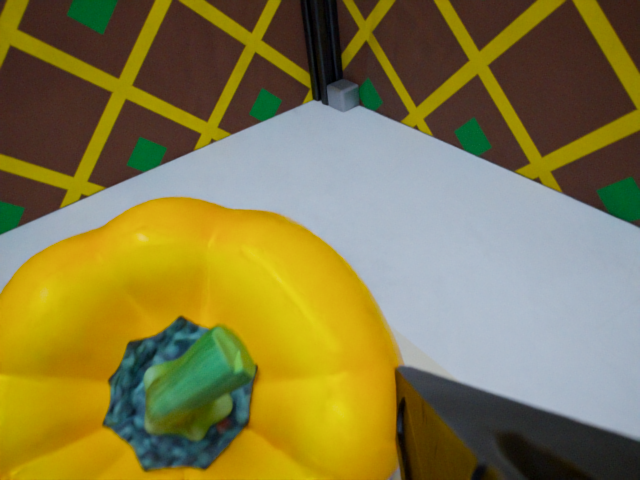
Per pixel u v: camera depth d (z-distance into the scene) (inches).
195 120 14.86
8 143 12.20
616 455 2.35
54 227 12.99
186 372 2.76
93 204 13.61
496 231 11.01
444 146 13.90
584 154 10.90
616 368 8.17
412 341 9.03
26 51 11.56
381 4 13.62
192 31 13.63
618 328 8.75
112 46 12.61
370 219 11.81
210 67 14.39
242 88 15.30
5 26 11.11
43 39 11.65
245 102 15.58
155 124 14.19
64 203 13.66
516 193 11.96
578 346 8.57
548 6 10.04
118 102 13.31
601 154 10.59
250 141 15.32
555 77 10.62
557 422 2.83
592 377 8.09
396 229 11.43
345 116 15.89
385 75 14.79
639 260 9.90
